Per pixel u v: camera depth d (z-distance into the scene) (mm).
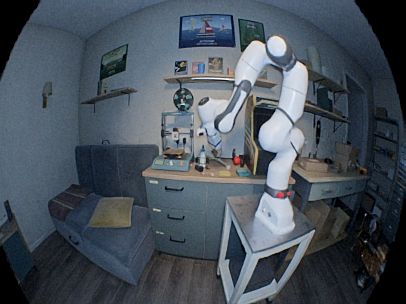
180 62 1109
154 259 1076
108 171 1296
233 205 676
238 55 1076
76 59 1105
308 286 577
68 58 939
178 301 709
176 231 987
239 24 976
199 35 1067
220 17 981
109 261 702
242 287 451
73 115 1350
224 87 1174
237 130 1249
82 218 825
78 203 995
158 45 1137
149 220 1077
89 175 1365
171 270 984
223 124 583
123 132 1405
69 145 1338
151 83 1245
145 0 876
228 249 971
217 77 1010
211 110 647
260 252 396
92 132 1471
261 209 575
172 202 928
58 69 828
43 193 821
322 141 1113
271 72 1064
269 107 840
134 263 760
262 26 937
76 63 1136
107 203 923
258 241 429
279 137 442
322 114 949
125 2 795
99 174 1330
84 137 1512
